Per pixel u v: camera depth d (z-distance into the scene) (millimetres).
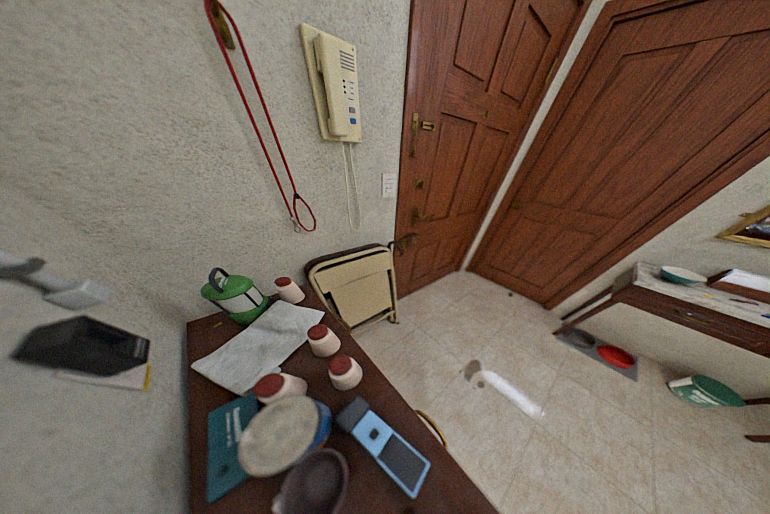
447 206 1141
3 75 249
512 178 1350
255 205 519
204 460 267
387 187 752
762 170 731
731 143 755
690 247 940
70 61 268
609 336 1388
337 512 237
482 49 644
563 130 1067
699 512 705
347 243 820
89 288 267
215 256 538
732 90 708
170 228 443
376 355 1160
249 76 374
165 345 382
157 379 320
